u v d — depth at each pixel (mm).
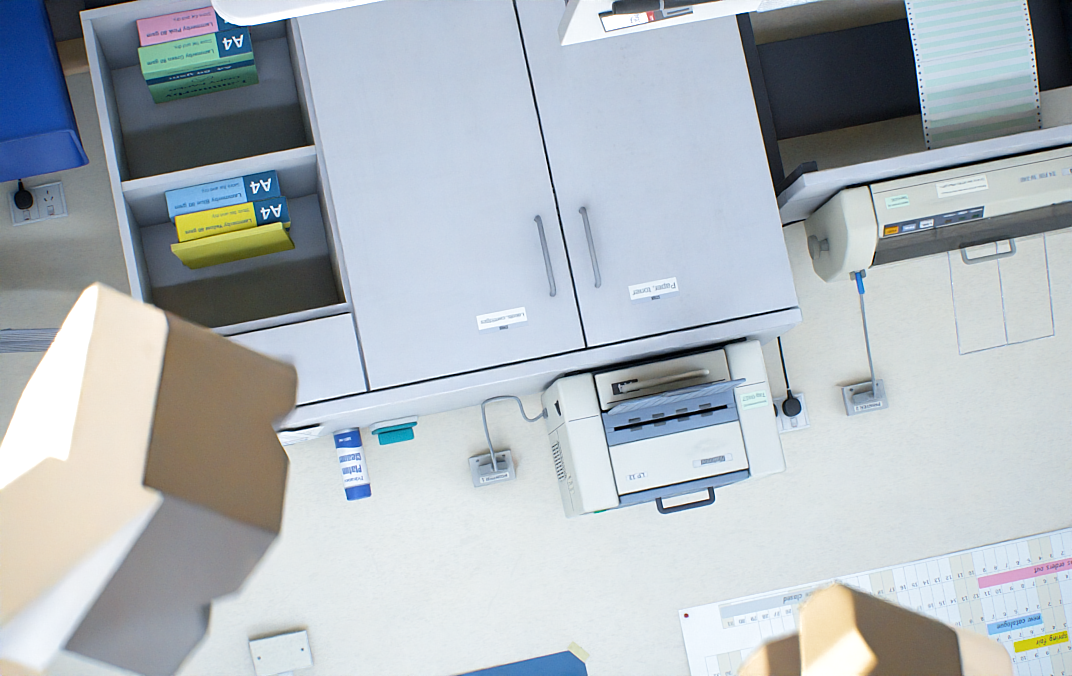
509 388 4925
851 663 182
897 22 5264
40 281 5200
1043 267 5387
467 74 4772
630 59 4802
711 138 4800
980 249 5141
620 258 4761
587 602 5230
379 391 4698
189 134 5206
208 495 158
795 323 4781
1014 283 5378
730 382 4608
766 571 5269
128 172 5150
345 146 4738
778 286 4782
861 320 5340
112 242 5221
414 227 4734
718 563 5262
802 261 5342
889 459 5315
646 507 5261
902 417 5327
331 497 5207
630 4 2545
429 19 4777
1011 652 5294
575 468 4787
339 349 4698
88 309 165
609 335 4745
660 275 4765
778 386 5311
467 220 4744
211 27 4842
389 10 4772
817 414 5312
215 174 4751
